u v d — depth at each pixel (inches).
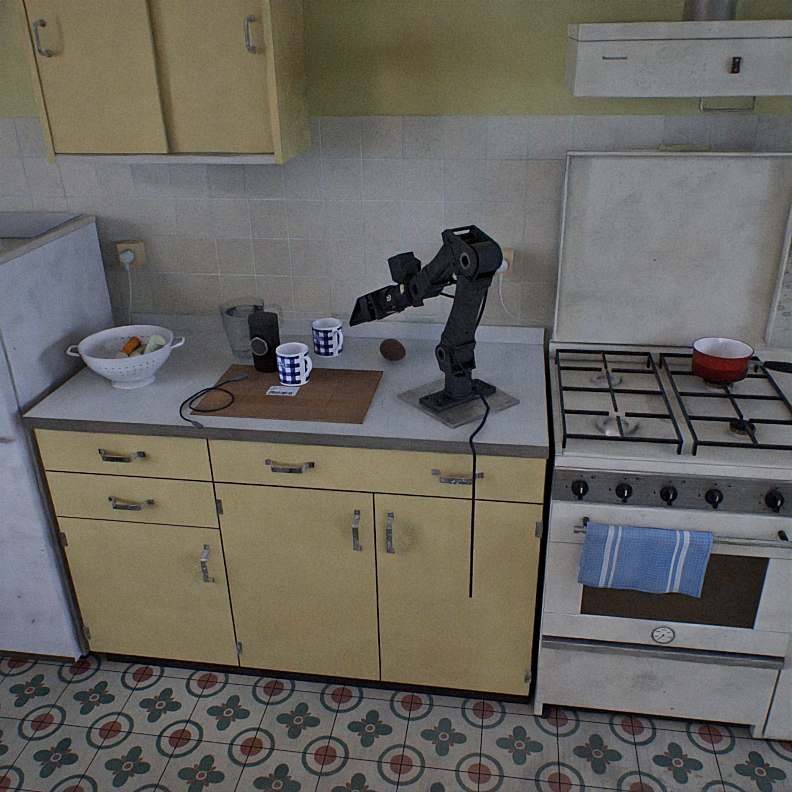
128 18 68.31
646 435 69.59
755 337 80.24
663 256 78.06
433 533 72.90
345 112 79.50
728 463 64.55
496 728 81.32
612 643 74.70
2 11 80.25
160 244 88.93
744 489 65.17
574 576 71.66
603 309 81.37
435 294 74.03
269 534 75.90
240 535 76.50
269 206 85.04
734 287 78.35
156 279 90.93
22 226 80.77
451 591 75.59
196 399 75.36
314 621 79.98
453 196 81.58
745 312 79.28
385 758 78.25
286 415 71.50
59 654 87.29
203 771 77.27
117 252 90.18
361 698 85.28
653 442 65.91
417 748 79.26
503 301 85.76
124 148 73.48
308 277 87.98
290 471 70.60
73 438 74.39
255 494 74.04
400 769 77.06
